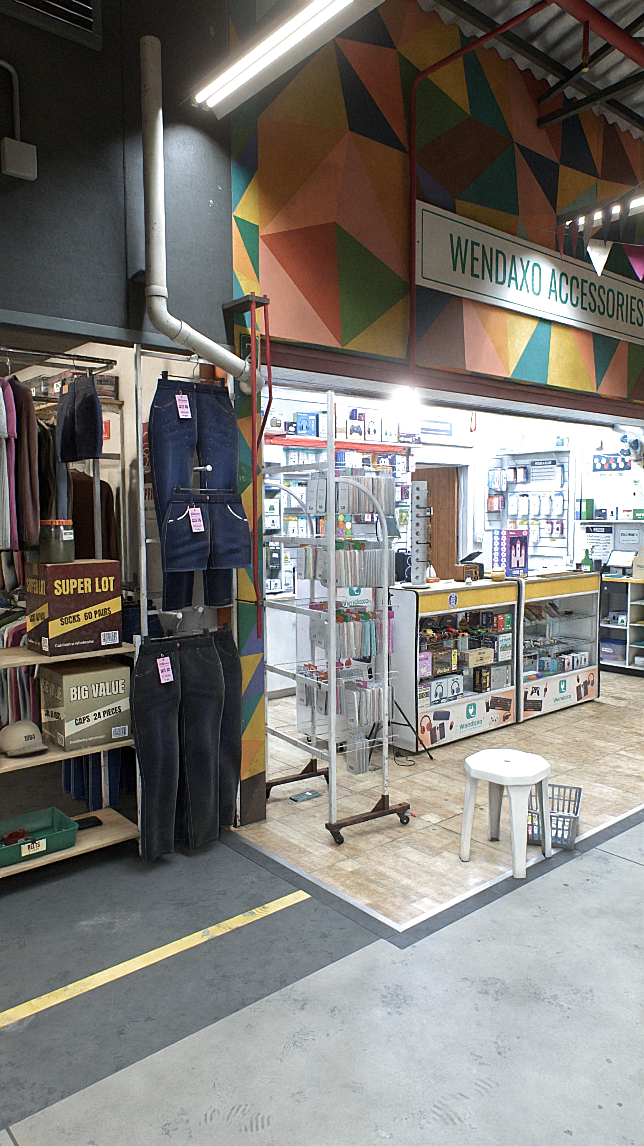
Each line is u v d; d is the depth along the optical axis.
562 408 6.140
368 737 5.072
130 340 3.314
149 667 3.311
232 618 3.767
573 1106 2.037
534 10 3.659
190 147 3.459
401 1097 2.071
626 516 7.546
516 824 3.286
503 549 5.737
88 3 3.110
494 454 8.701
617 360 5.889
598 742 5.213
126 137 3.263
